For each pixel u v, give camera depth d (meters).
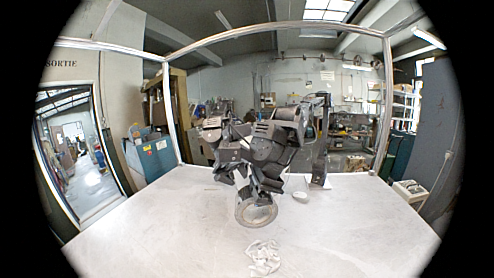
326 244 0.313
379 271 0.128
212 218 0.508
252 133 0.229
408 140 0.845
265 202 0.229
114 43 0.876
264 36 2.994
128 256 0.221
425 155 0.436
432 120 0.352
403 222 0.225
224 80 4.869
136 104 1.561
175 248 0.326
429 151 0.392
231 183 0.317
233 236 0.412
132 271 0.174
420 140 0.504
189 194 0.684
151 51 2.600
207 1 1.403
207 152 2.023
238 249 0.353
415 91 1.355
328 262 0.244
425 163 0.428
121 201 1.227
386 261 0.142
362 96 3.468
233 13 1.890
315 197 0.585
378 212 0.348
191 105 3.536
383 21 0.893
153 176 1.030
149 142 0.999
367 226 0.312
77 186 1.151
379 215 0.331
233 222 0.487
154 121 1.517
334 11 1.660
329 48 3.277
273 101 4.596
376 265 0.152
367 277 0.135
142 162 0.918
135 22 1.049
